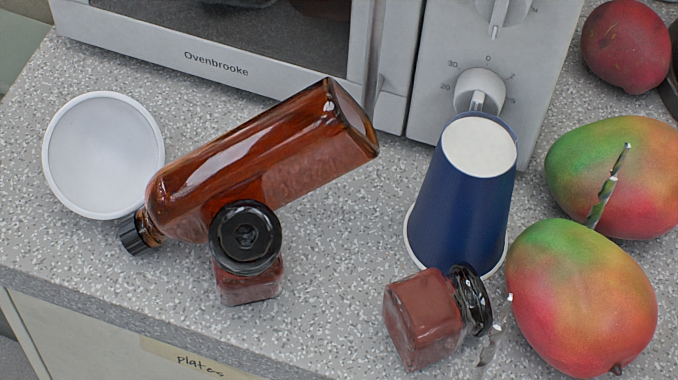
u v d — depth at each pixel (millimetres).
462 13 618
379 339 649
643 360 649
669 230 677
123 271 672
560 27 599
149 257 680
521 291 613
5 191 709
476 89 640
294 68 720
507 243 699
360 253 691
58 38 810
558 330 590
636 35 757
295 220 706
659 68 764
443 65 662
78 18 762
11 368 1592
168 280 669
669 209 656
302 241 695
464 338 653
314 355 639
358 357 640
